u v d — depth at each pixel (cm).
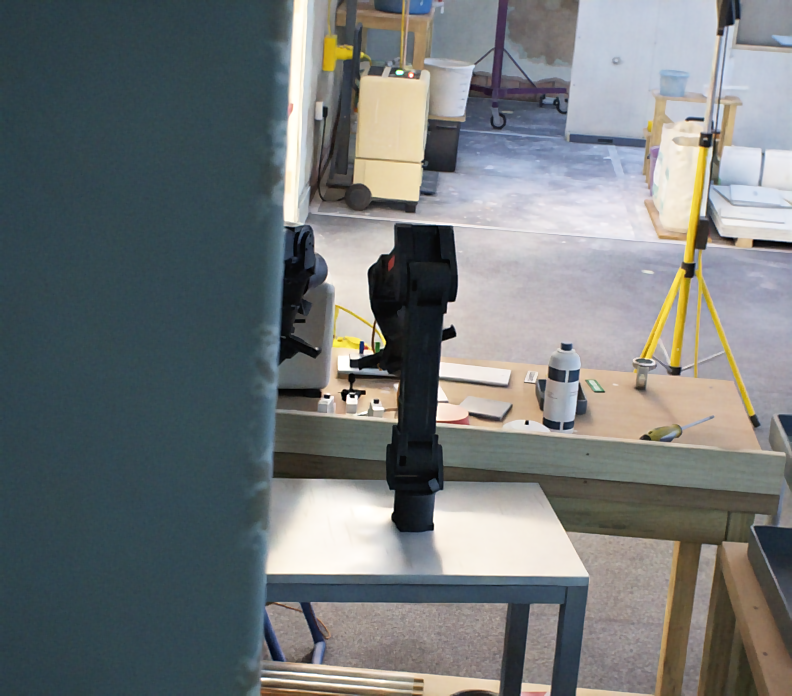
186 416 27.3
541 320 697.6
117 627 28.4
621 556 483.2
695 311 727.2
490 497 276.8
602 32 1051.4
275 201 26.3
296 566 246.9
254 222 26.3
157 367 27.0
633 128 1069.2
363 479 289.3
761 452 285.4
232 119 25.8
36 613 28.2
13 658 28.5
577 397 325.6
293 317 289.9
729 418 322.0
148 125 25.7
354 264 757.6
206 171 26.0
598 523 292.2
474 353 649.4
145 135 25.8
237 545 28.1
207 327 26.8
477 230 834.4
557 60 1189.8
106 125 25.7
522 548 258.9
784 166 919.2
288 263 285.4
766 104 1061.5
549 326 690.5
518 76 1194.3
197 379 27.1
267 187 26.2
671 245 834.6
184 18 25.3
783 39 938.5
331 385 322.5
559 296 733.7
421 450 260.0
